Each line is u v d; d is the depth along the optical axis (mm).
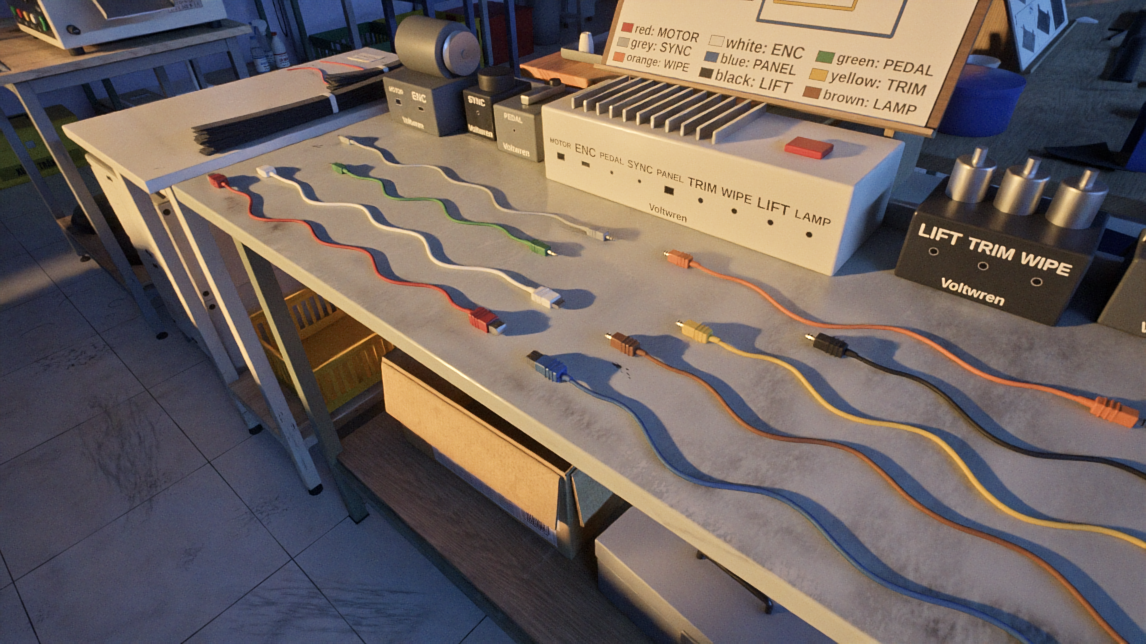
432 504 1126
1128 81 1060
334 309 1717
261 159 941
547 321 590
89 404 1686
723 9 764
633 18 840
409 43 974
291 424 1287
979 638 344
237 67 1778
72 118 2942
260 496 1418
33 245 2420
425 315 605
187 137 1029
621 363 538
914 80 644
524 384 521
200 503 1409
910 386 502
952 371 514
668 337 564
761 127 697
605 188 779
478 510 1112
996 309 578
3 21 1901
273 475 1465
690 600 826
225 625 1181
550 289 633
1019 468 434
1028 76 1110
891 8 654
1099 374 505
